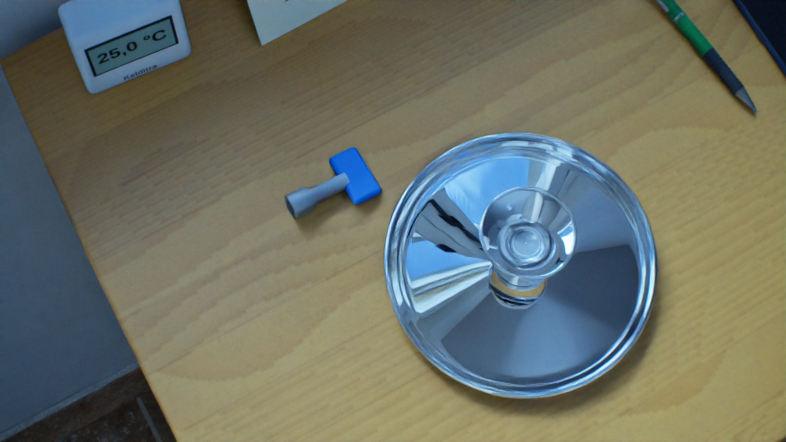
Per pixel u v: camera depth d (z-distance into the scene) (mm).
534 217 772
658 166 829
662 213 816
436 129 841
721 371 776
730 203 819
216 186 827
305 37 868
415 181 815
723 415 766
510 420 767
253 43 867
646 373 777
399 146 836
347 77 856
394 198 822
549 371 776
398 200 822
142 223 818
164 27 818
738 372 776
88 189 827
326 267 805
